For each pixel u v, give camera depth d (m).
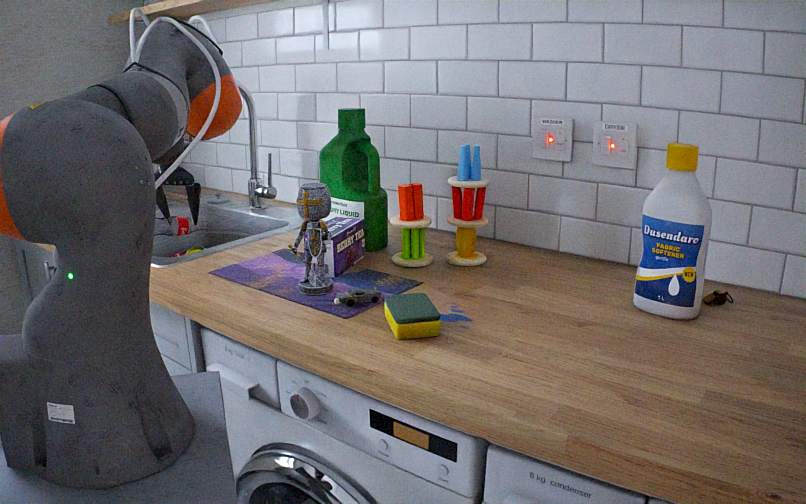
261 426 1.062
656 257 0.898
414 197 1.155
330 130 1.555
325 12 1.475
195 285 1.063
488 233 1.339
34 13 1.654
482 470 0.799
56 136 0.577
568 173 1.191
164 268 1.156
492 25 1.214
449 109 1.326
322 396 0.925
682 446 0.577
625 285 1.048
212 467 0.705
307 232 1.007
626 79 1.073
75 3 1.761
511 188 1.278
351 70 1.468
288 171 1.685
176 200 1.786
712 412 0.634
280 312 0.947
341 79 1.494
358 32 1.431
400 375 0.751
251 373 1.032
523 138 1.234
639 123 1.078
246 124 1.755
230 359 1.063
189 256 1.224
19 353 0.658
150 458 0.681
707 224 0.845
